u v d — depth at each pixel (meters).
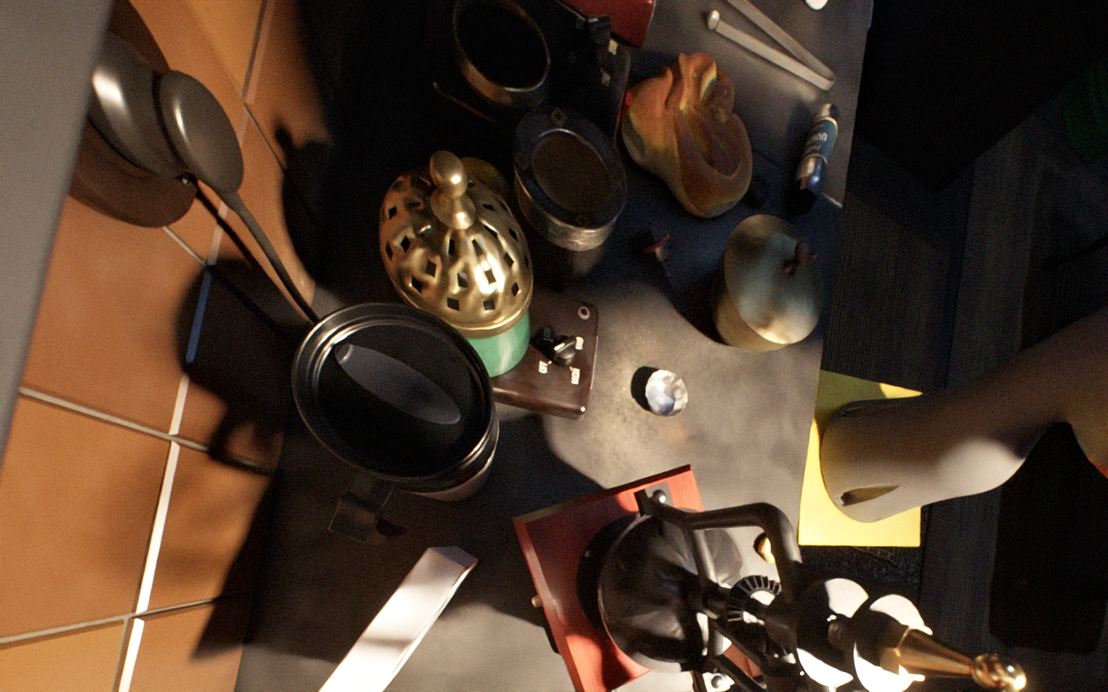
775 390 0.460
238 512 0.257
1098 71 2.135
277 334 0.270
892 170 1.786
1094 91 2.163
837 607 0.110
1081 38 1.330
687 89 0.363
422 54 0.325
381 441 0.175
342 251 0.308
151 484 0.191
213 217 0.200
